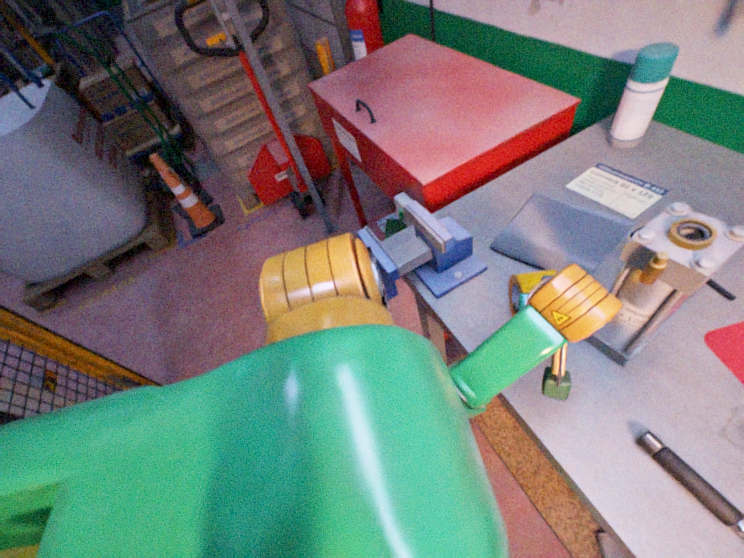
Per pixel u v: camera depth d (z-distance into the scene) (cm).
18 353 225.1
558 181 77.3
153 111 311.0
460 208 79.8
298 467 12.0
